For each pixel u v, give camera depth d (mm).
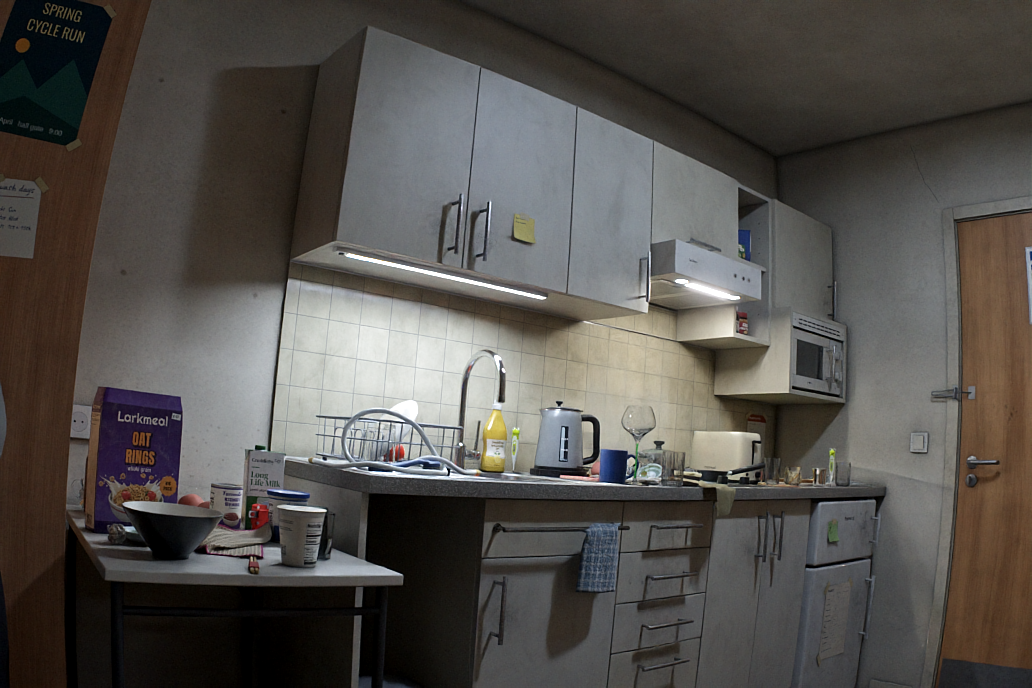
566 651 1936
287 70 2160
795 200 3580
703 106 3227
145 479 1459
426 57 2089
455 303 2474
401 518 2098
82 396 1776
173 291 1941
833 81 2816
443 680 1847
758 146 3581
